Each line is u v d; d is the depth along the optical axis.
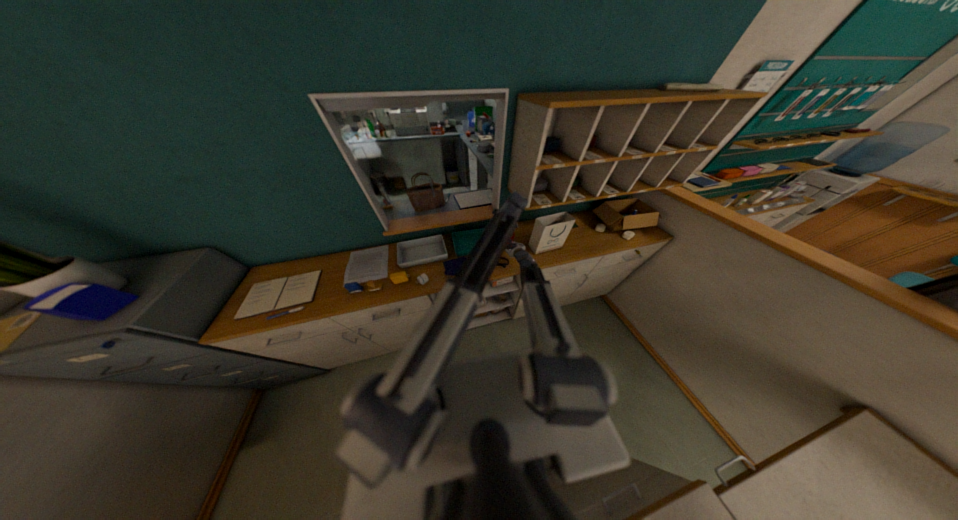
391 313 0.970
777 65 0.898
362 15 0.506
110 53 0.454
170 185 0.669
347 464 0.278
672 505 0.548
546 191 0.999
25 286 0.564
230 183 0.710
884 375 0.668
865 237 1.748
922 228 1.533
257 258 0.982
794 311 0.818
